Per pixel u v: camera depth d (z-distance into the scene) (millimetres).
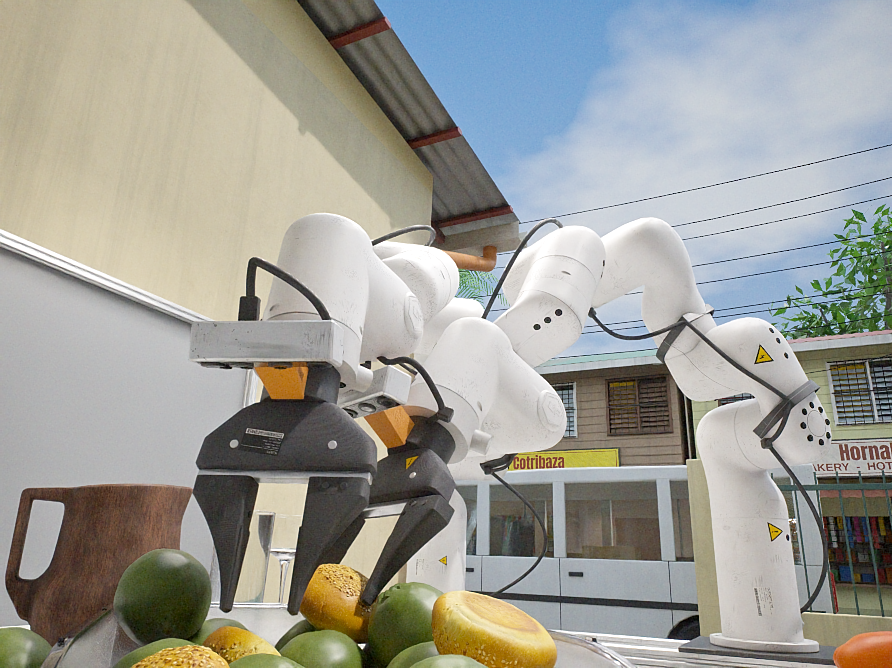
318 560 415
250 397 1497
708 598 4837
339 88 2618
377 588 472
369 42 2629
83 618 612
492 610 385
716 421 933
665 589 5993
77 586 621
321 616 457
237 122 2073
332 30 2581
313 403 462
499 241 3587
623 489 7016
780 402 831
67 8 1592
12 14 1469
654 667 835
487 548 6914
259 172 2136
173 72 1864
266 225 2136
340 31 2593
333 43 2601
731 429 904
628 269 889
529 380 653
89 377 1181
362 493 427
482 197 3478
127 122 1706
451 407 579
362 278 522
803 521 5642
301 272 497
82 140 1585
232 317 1953
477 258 3411
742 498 881
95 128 1621
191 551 1328
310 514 423
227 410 1458
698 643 870
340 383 501
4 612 1011
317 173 2418
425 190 3186
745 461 899
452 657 267
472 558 6960
